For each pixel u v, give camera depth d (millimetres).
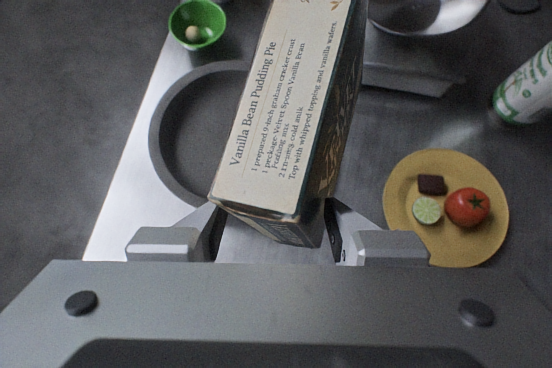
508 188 517
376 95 560
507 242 494
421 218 476
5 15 1576
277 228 124
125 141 1404
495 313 66
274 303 69
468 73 572
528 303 68
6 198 1336
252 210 109
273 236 159
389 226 481
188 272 77
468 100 558
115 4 1594
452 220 478
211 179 489
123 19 1571
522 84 463
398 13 514
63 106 1447
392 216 486
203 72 498
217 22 569
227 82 520
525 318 65
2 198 1336
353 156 531
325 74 113
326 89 112
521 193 515
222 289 72
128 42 1536
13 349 59
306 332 62
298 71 117
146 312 67
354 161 528
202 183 486
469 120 548
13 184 1352
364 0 130
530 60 456
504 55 582
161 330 63
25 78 1484
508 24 599
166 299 70
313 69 115
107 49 1526
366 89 563
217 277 76
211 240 113
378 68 499
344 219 113
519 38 591
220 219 126
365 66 501
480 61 578
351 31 119
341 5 119
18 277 1254
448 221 496
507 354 58
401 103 556
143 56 1516
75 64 1504
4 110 1442
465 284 73
